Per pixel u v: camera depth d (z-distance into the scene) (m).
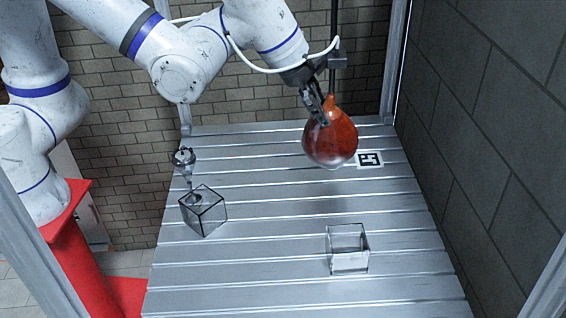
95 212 1.871
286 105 1.551
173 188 1.152
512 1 0.824
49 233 1.110
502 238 0.934
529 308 0.583
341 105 1.568
